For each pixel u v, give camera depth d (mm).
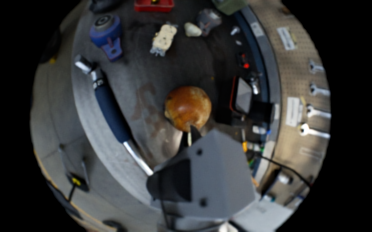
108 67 148
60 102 508
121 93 170
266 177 449
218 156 61
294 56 137
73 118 652
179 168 71
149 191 84
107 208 828
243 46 316
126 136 159
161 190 66
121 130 153
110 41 115
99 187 815
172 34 159
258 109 299
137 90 183
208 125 268
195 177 67
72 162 613
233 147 79
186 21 196
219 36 250
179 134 234
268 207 322
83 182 672
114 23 92
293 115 247
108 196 875
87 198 637
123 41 148
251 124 390
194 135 136
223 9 209
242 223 746
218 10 231
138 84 182
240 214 841
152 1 121
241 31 311
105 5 61
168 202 71
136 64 173
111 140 170
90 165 775
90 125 146
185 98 171
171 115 179
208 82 250
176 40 197
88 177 738
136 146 196
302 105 180
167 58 197
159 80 198
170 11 170
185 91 177
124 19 129
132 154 169
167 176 67
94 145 152
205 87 247
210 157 67
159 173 80
